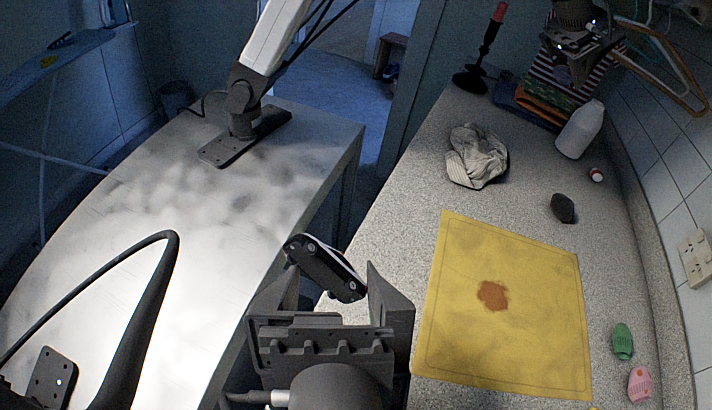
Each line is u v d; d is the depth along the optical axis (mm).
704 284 445
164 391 226
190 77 1633
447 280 460
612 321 506
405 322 192
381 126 2250
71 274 240
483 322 432
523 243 558
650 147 768
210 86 1661
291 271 214
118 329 239
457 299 444
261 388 798
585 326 476
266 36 339
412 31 1194
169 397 225
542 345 432
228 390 755
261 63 366
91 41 676
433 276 458
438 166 634
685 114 629
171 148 424
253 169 451
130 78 1255
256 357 166
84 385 181
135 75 1284
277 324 164
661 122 736
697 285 450
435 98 1416
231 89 382
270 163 470
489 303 455
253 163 459
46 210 919
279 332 156
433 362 374
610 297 544
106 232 296
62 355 178
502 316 447
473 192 614
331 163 510
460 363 383
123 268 282
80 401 168
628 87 987
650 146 769
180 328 275
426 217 535
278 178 455
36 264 215
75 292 133
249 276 345
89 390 182
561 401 383
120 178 353
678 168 622
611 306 529
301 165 487
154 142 419
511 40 1117
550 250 569
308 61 2669
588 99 1195
